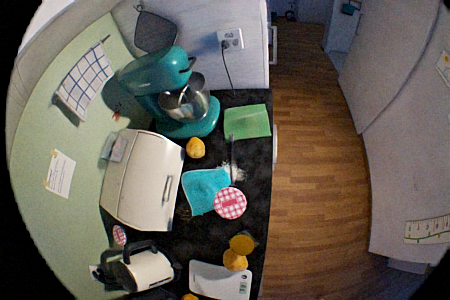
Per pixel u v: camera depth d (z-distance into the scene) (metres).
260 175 0.464
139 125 0.583
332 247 0.817
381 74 0.807
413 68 0.396
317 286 0.597
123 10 0.270
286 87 1.843
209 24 0.395
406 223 0.338
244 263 0.278
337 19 1.621
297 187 1.205
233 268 0.262
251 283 0.265
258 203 0.417
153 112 0.527
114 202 0.295
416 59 0.327
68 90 0.175
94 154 0.321
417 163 0.421
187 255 0.337
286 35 2.707
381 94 0.858
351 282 0.478
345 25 1.661
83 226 0.176
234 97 0.631
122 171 0.352
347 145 1.307
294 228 1.011
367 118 1.125
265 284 0.732
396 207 0.532
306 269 0.754
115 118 0.433
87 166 0.280
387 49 0.626
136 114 0.559
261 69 0.565
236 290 0.242
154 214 0.340
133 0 0.248
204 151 0.505
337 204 1.034
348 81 1.476
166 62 0.311
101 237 0.237
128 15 0.299
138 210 0.312
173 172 0.449
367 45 0.903
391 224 0.507
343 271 0.613
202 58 0.535
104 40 0.265
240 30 0.410
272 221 1.082
